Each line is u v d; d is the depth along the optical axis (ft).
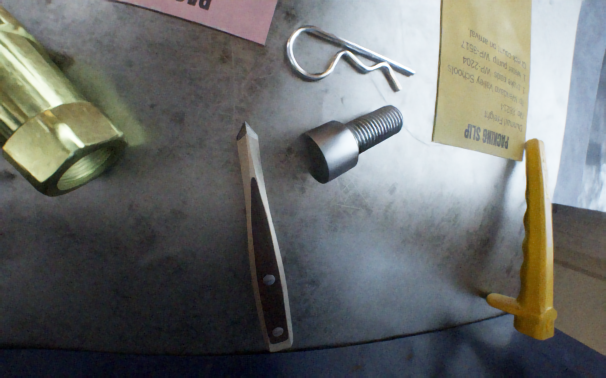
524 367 0.466
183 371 0.375
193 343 0.418
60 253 0.335
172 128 0.364
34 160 0.211
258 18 0.374
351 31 0.427
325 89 0.428
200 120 0.375
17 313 0.322
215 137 0.385
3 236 0.305
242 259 0.425
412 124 0.493
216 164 0.391
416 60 0.477
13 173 0.300
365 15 0.431
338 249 0.479
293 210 0.440
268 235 0.392
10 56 0.203
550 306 0.502
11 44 0.208
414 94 0.485
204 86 0.370
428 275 0.568
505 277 0.689
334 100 0.435
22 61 0.211
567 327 1.421
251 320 0.445
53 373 0.301
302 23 0.400
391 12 0.446
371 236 0.498
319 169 0.372
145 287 0.381
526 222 0.585
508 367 0.466
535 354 0.513
